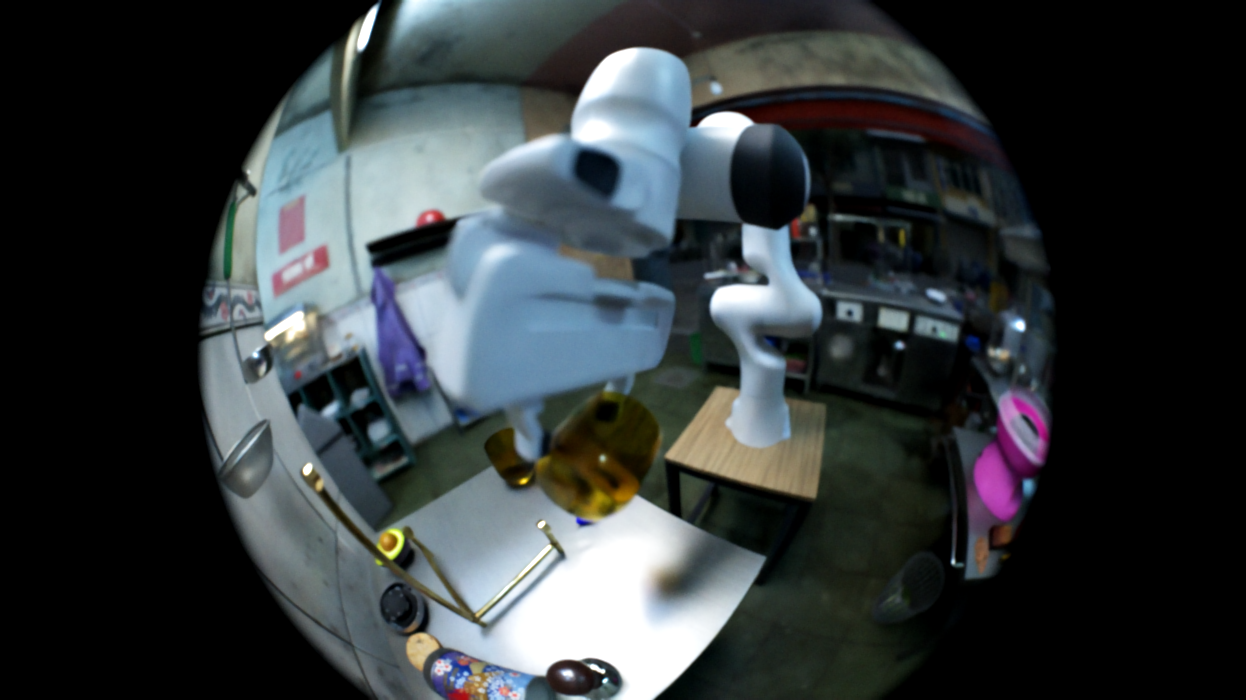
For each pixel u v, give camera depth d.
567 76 1.712
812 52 0.770
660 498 1.173
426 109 1.151
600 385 2.337
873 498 0.781
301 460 0.194
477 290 0.092
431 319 1.775
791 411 0.706
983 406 0.329
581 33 1.042
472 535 0.322
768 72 1.179
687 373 2.288
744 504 1.033
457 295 0.096
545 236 0.124
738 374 2.124
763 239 0.488
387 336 1.450
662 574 0.258
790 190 0.154
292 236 0.648
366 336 1.371
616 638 0.181
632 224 0.140
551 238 0.128
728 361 2.019
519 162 0.090
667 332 0.251
